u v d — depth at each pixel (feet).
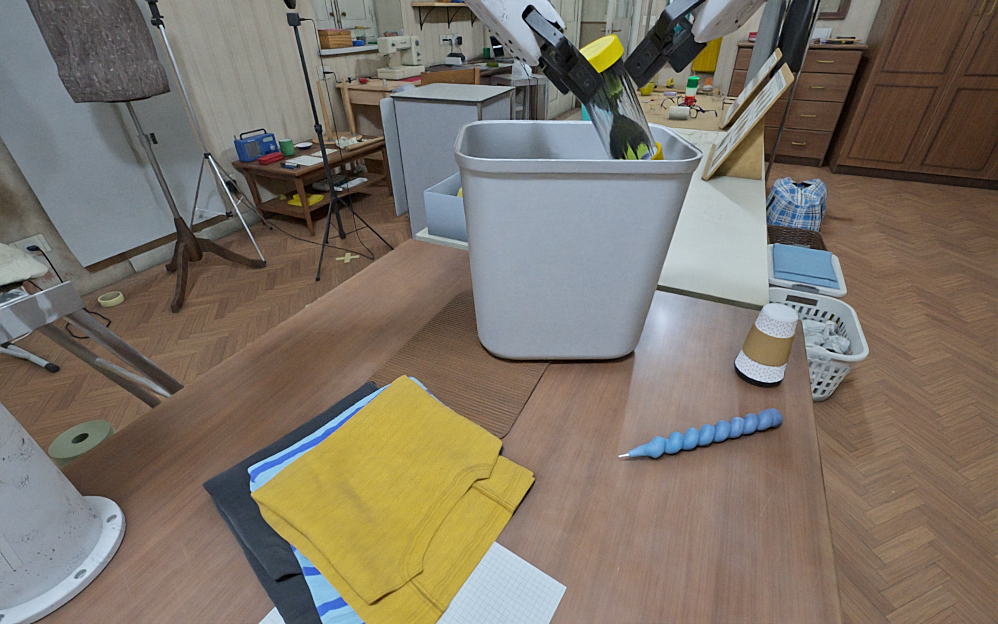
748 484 1.636
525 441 1.804
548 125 2.162
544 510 1.555
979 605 3.514
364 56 11.774
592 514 1.542
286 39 9.692
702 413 1.924
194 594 1.336
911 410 5.220
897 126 11.573
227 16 8.509
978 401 5.334
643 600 1.317
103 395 5.492
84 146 6.966
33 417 5.198
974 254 8.517
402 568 1.366
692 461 1.720
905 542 3.931
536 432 1.842
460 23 15.284
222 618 1.283
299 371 2.162
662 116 7.267
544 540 1.467
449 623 1.269
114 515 1.517
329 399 2.005
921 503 4.239
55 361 6.033
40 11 5.222
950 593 3.587
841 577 3.692
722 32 1.373
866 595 3.578
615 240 1.803
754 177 4.548
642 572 1.382
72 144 6.835
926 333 6.452
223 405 1.978
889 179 12.260
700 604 1.307
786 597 1.321
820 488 1.621
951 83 10.775
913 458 4.663
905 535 3.983
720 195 4.174
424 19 13.362
